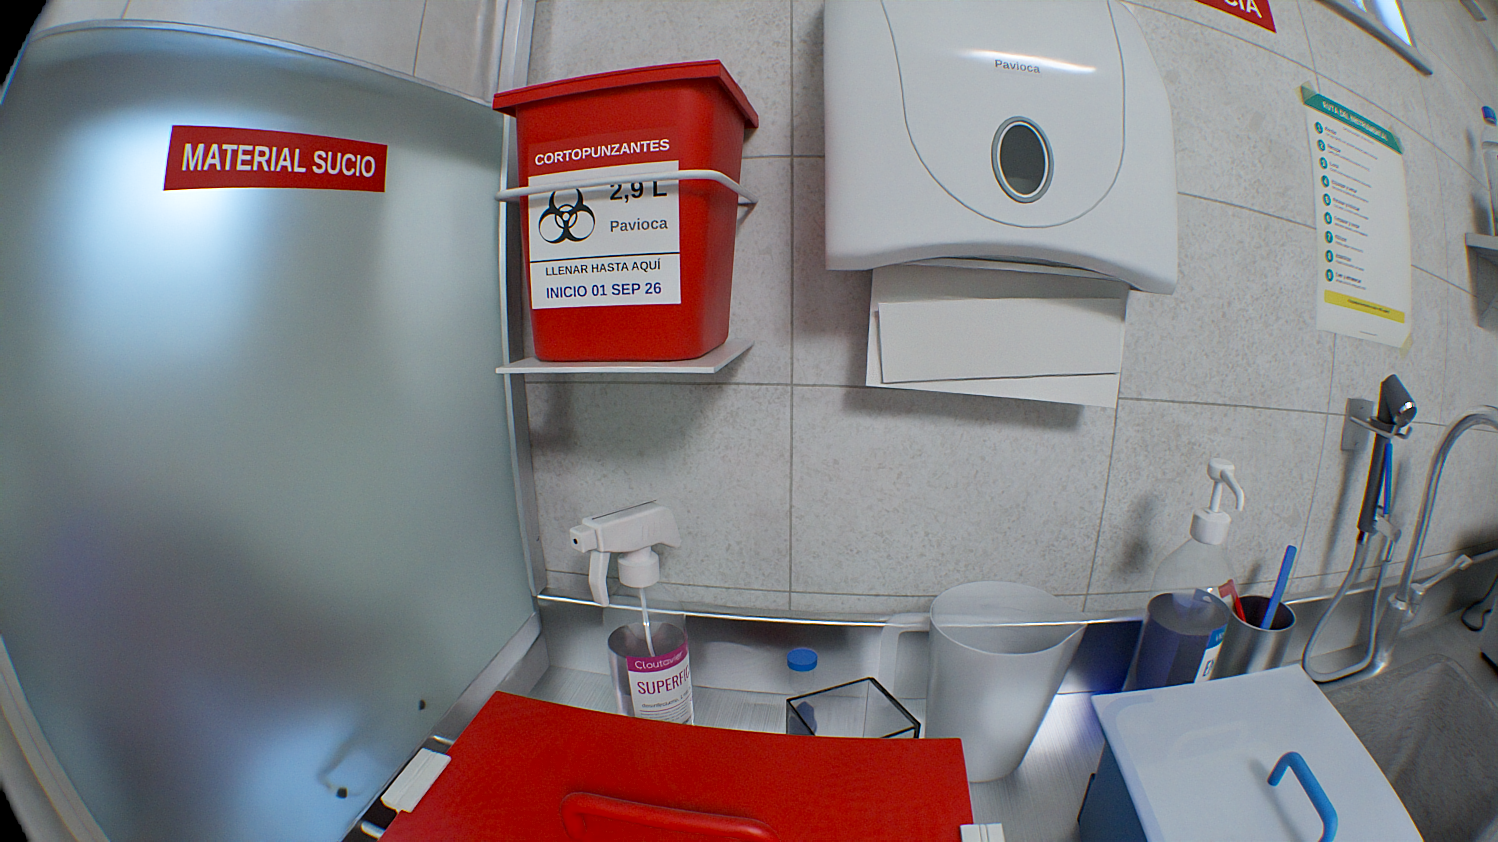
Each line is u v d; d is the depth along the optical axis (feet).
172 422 0.638
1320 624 1.647
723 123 1.355
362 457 1.184
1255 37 1.331
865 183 1.356
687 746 1.266
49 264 0.300
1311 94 1.336
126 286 0.496
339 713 1.021
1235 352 1.652
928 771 1.172
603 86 1.188
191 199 0.607
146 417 0.575
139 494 0.557
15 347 0.246
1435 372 1.473
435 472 1.478
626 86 1.205
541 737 1.250
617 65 1.676
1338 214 1.440
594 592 1.560
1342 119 1.326
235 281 0.762
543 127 1.250
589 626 2.032
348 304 1.102
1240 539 1.797
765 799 1.111
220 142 0.637
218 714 0.666
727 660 1.996
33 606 0.265
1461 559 1.402
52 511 0.346
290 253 0.899
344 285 1.081
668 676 1.653
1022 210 1.310
